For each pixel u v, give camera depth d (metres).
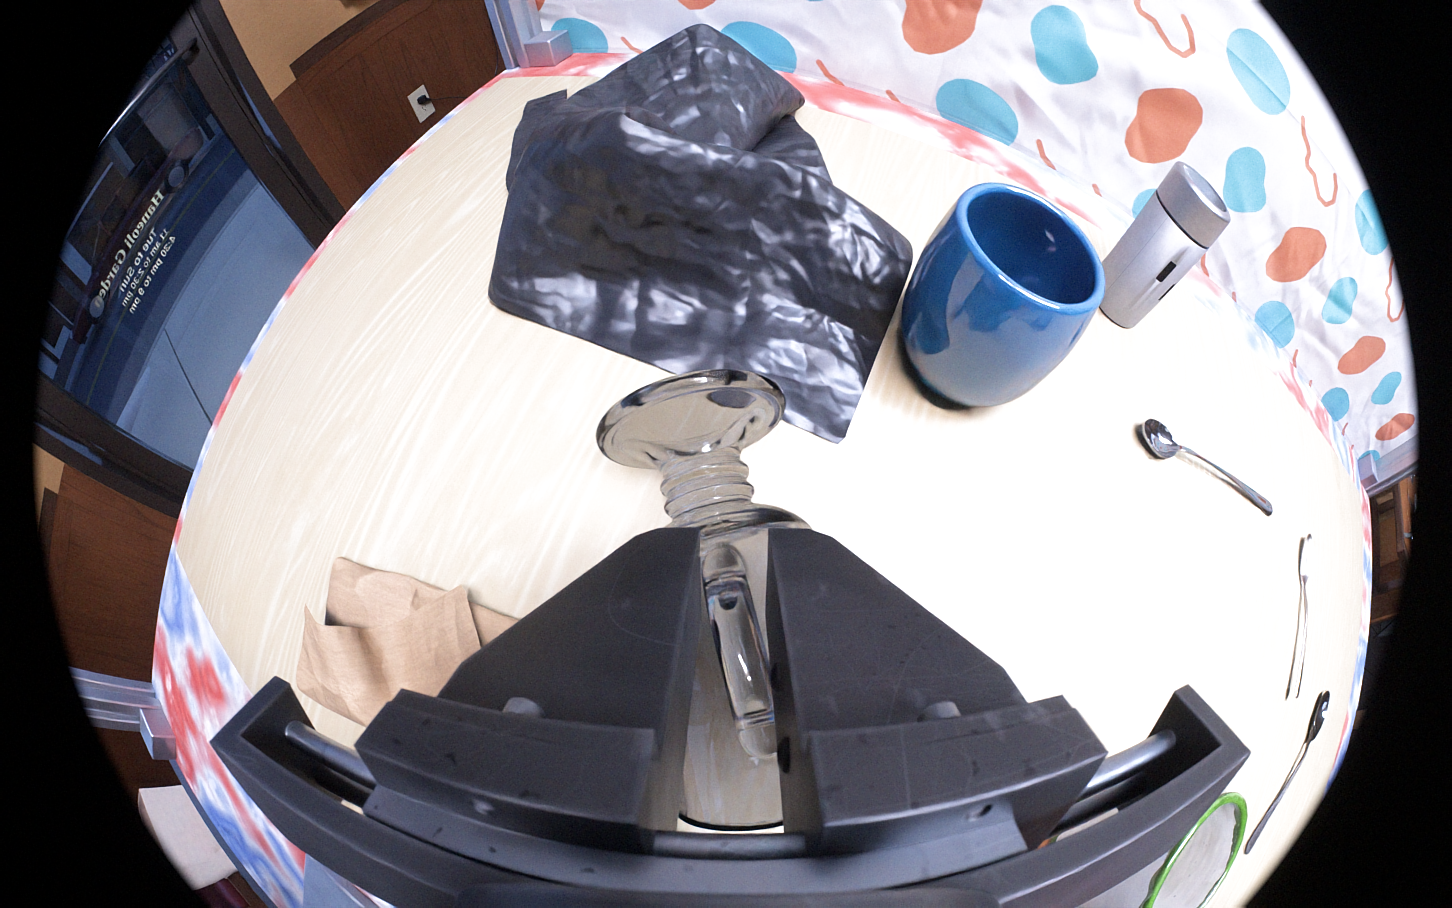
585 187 0.200
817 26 0.297
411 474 0.219
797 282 0.231
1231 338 0.248
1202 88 0.139
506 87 0.371
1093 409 0.224
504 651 0.066
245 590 0.191
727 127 0.254
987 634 0.186
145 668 0.421
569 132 0.190
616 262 0.234
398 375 0.242
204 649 0.173
